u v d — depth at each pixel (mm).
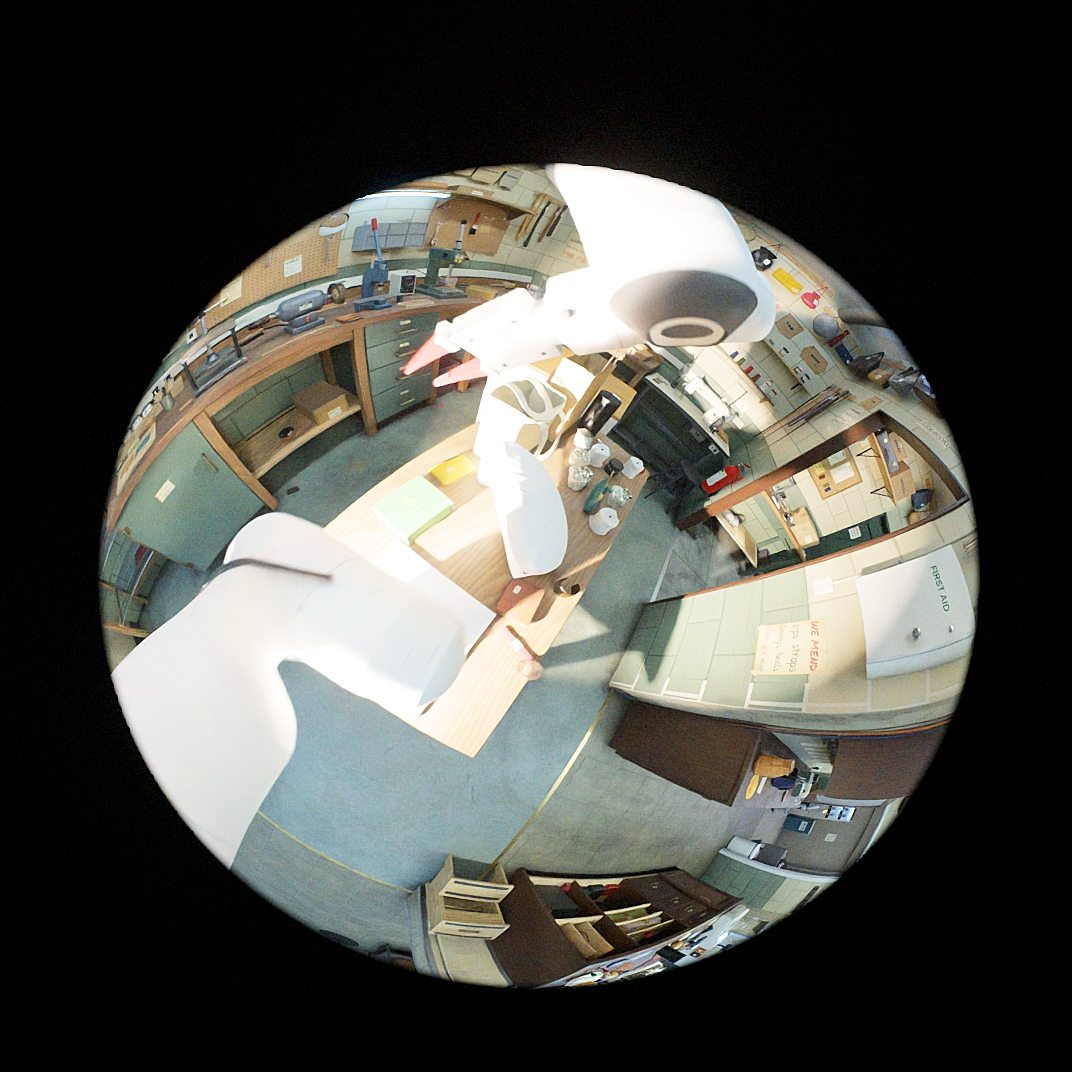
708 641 1034
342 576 145
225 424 544
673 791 1377
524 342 176
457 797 924
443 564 554
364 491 1210
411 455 1388
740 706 671
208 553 603
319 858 413
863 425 532
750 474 1516
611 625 1585
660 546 2025
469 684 497
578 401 639
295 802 547
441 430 1530
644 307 67
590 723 1326
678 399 1653
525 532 452
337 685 898
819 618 578
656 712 1235
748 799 552
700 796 1454
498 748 1097
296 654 154
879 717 214
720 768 688
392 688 142
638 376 1571
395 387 1126
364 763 818
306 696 810
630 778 1296
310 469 1091
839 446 767
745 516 2464
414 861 660
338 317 499
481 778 1007
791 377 1034
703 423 1699
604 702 1401
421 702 156
